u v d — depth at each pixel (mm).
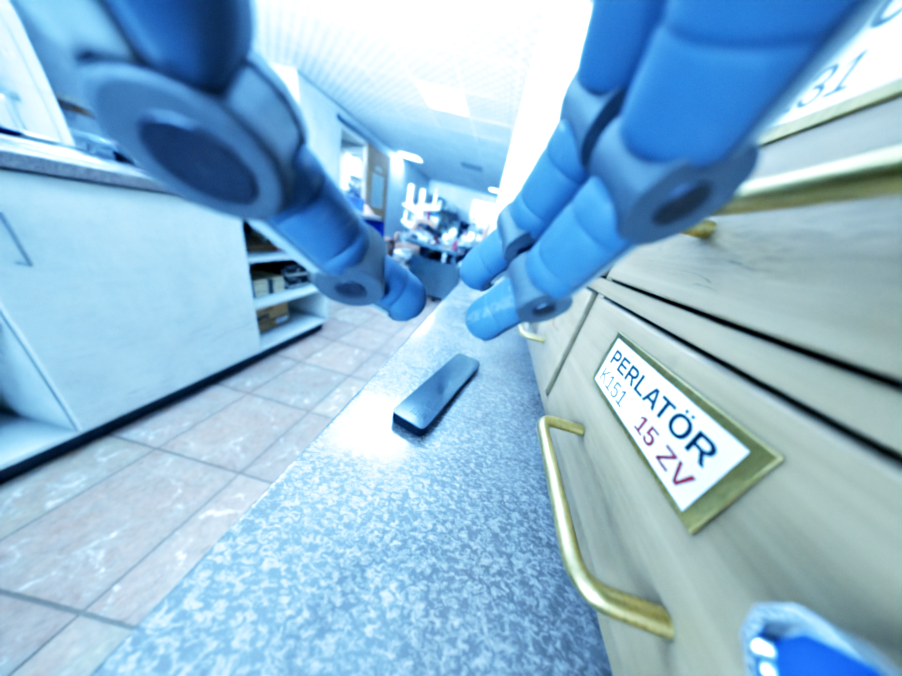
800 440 52
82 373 784
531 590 96
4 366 733
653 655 68
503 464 144
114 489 784
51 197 658
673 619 66
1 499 724
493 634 83
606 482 102
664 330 105
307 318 1846
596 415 122
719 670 55
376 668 72
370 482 118
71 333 743
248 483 869
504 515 118
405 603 85
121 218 771
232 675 67
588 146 51
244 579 82
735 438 61
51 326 709
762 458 56
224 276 1088
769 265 66
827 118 63
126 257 801
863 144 56
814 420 53
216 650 70
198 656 69
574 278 55
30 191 632
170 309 940
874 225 51
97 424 848
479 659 78
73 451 854
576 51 676
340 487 113
